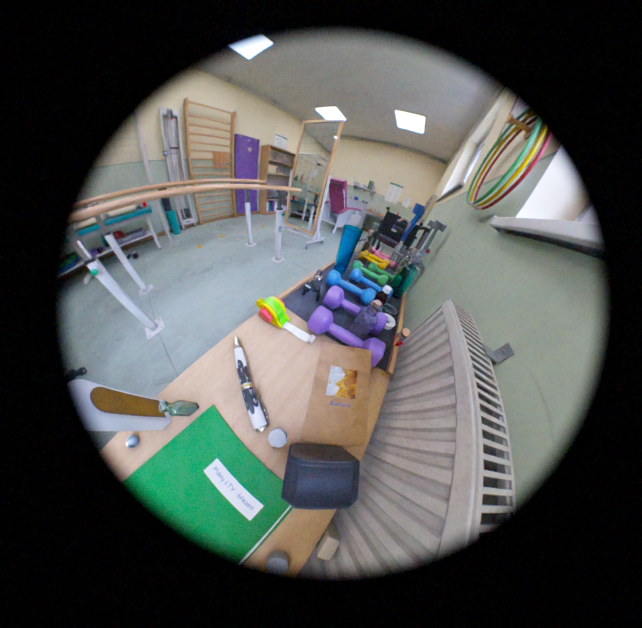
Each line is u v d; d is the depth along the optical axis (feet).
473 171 1.673
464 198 1.927
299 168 4.580
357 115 4.791
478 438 0.212
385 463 0.460
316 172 4.429
